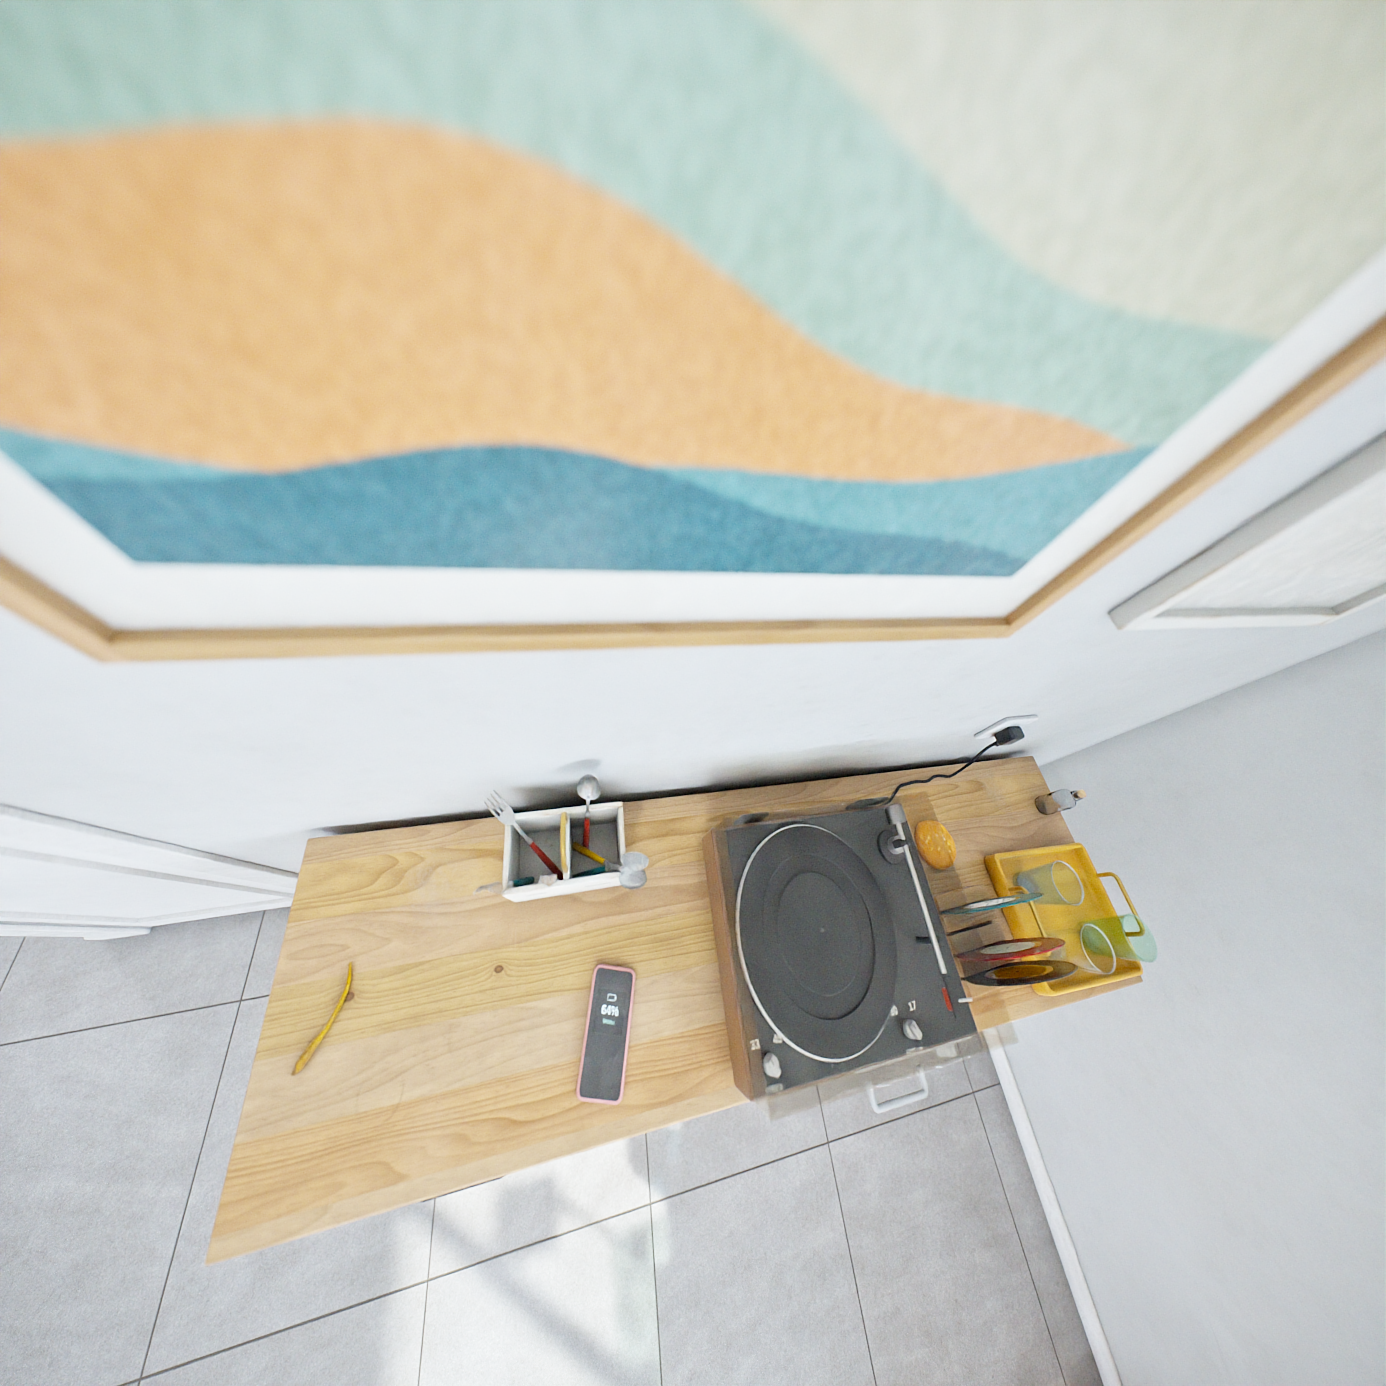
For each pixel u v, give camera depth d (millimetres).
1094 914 896
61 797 484
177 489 212
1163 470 310
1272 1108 866
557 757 620
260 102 125
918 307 197
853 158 154
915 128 150
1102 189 172
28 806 489
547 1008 658
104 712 369
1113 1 134
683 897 765
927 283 190
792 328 196
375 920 666
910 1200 1261
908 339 208
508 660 400
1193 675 777
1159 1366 1056
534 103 133
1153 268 199
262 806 598
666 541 291
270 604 282
